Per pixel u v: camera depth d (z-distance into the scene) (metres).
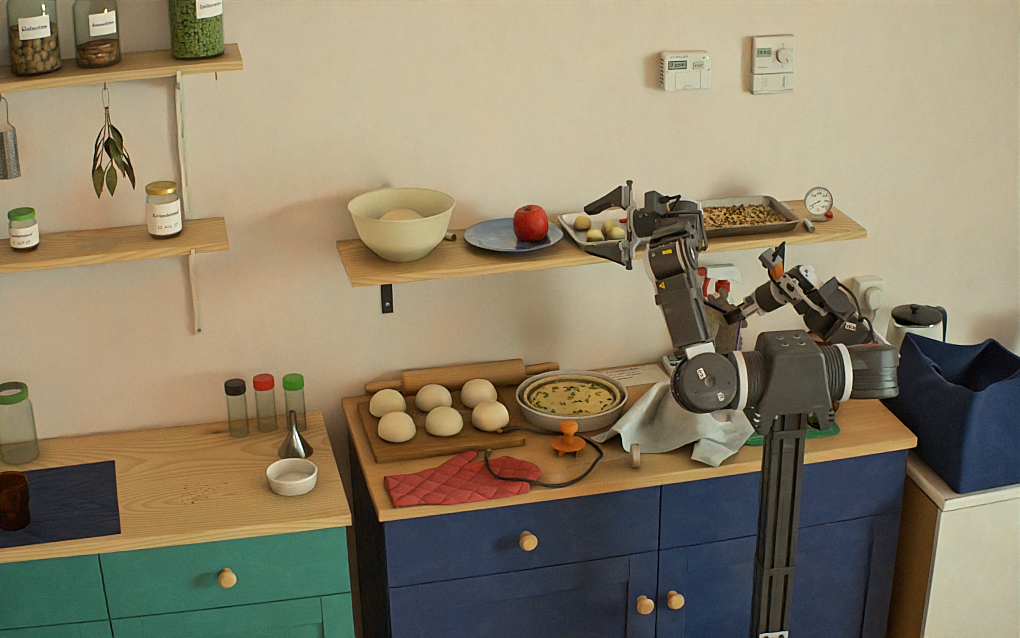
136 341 3.048
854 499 3.037
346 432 3.244
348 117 2.992
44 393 3.036
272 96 2.937
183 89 2.873
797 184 3.300
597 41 3.064
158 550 2.722
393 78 2.986
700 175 3.233
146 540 2.693
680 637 3.053
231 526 2.735
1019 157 3.423
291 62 2.921
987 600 3.119
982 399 2.961
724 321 3.066
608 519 2.901
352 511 3.318
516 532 2.859
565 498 2.858
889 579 3.142
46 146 2.853
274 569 2.797
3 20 2.741
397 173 3.061
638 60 3.102
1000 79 3.334
